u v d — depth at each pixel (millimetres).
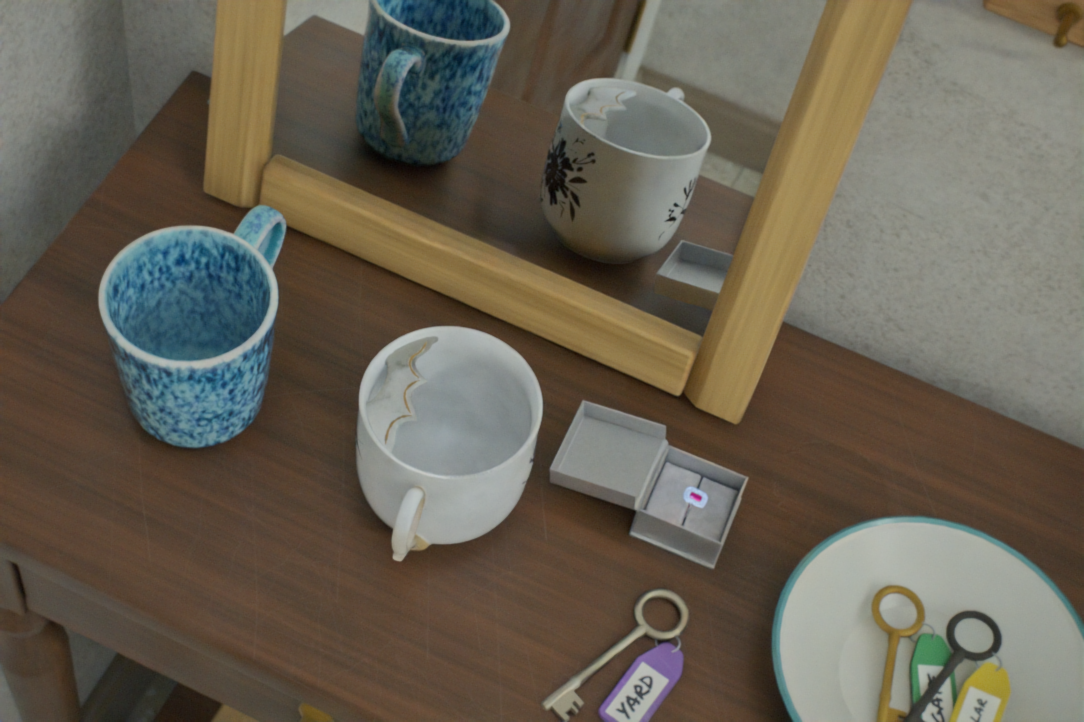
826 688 894
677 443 983
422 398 951
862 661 913
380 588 913
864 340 1059
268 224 924
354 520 934
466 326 1013
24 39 1024
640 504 928
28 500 920
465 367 930
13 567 986
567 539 941
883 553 932
